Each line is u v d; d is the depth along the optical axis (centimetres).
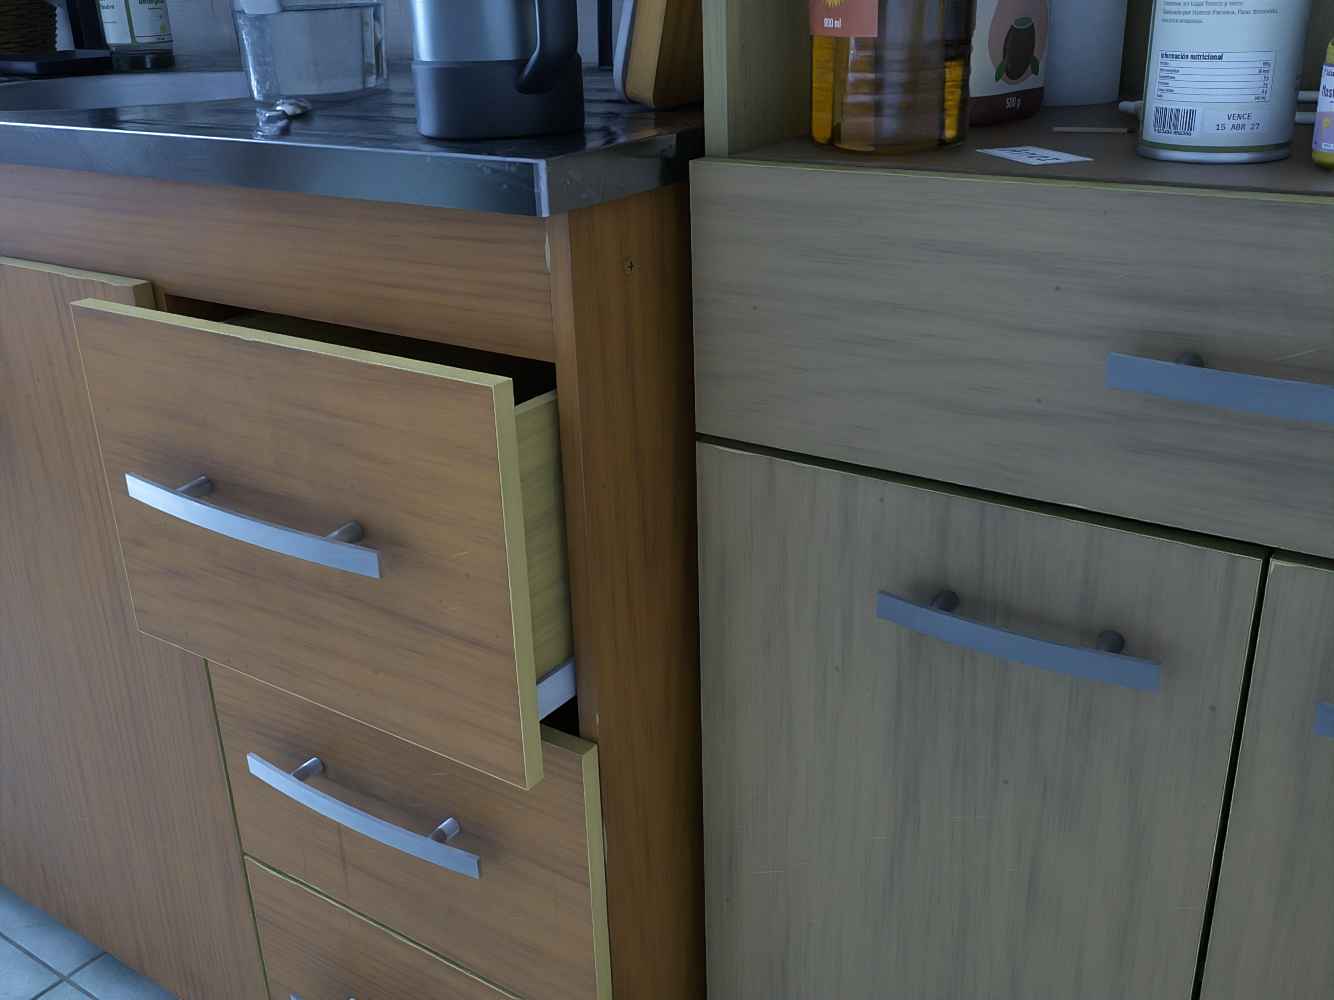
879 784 78.9
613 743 80.4
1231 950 68.9
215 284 85.7
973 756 74.2
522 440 71.1
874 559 73.7
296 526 78.1
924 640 73.5
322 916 101.8
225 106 100.4
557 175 64.6
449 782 86.3
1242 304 57.9
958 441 68.2
